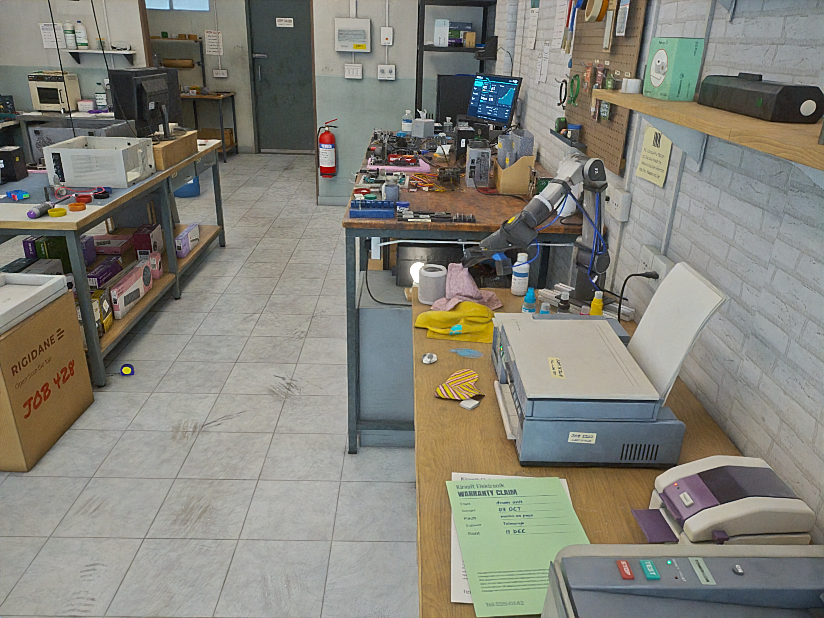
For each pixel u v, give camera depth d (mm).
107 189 2970
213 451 2469
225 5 7808
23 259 3376
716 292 1174
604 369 1226
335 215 5740
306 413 2735
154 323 3525
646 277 1649
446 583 941
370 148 3338
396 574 1932
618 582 706
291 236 5108
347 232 2124
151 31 7914
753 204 1261
